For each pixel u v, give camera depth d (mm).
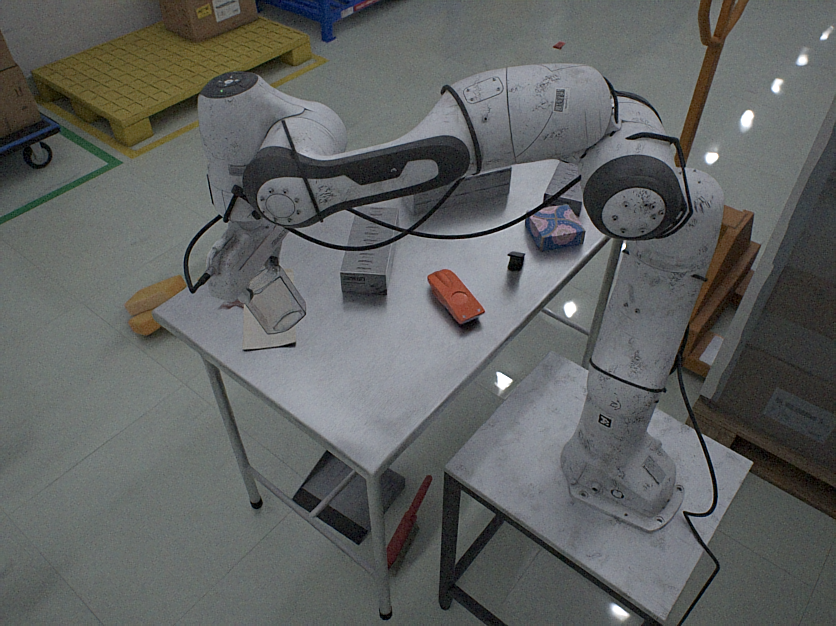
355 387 1242
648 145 768
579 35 4122
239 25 3871
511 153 784
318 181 764
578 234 1500
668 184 745
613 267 1905
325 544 1853
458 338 1326
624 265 933
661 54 3941
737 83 3694
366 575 1793
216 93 799
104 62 3567
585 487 1236
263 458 2044
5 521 1901
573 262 1483
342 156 765
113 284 2579
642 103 846
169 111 3487
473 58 3906
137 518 1907
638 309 933
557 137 764
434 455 2051
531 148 776
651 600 1107
